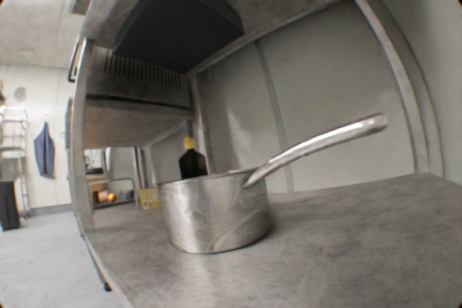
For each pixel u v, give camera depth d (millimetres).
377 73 443
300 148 175
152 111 700
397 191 267
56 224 1159
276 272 157
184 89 892
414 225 133
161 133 1047
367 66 463
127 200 1191
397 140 422
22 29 848
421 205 165
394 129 427
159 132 1021
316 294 106
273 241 237
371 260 119
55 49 1611
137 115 684
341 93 537
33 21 893
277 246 218
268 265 174
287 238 236
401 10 269
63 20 1235
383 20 380
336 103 552
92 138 811
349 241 172
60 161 2053
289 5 489
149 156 1373
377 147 470
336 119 557
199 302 124
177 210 243
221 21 459
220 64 873
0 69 991
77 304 248
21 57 1237
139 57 540
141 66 698
